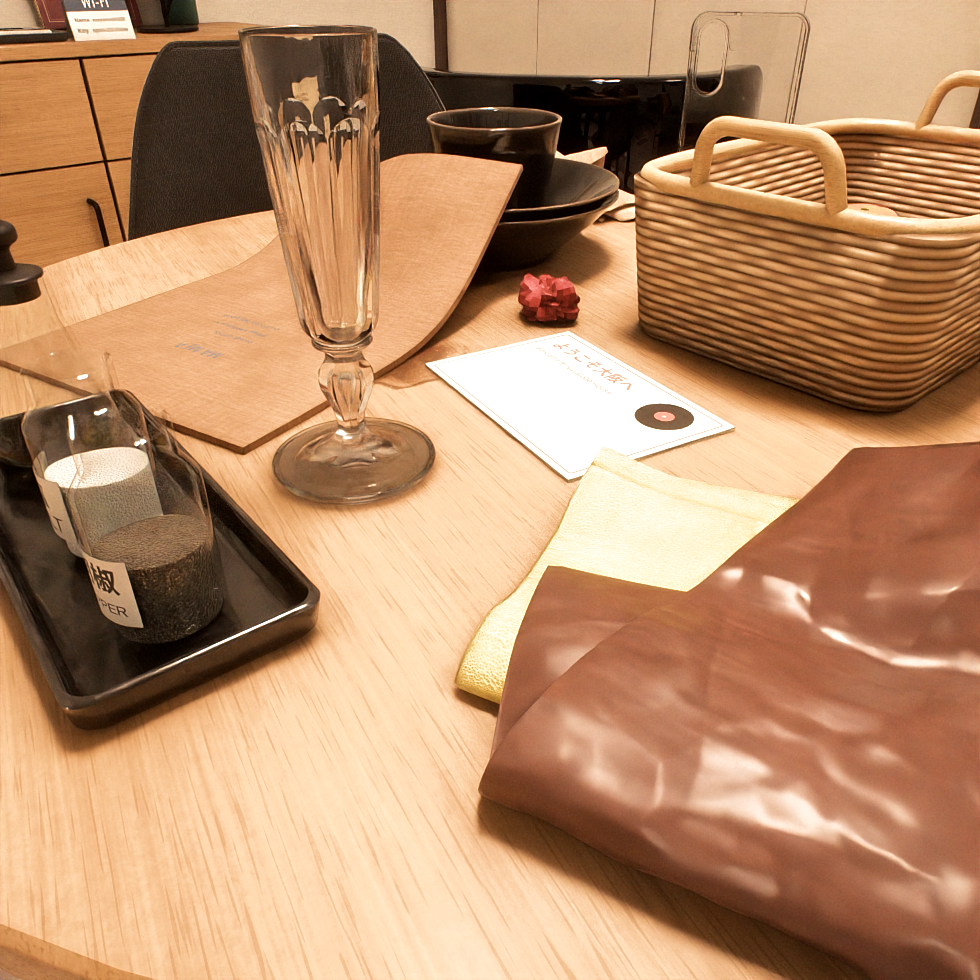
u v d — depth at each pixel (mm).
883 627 263
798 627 271
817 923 186
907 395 423
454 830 226
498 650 264
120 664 275
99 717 250
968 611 255
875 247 385
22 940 203
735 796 203
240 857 220
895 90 1477
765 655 248
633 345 511
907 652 256
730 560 304
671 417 426
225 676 276
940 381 444
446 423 426
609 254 668
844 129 604
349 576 320
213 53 739
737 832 197
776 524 320
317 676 275
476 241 536
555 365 481
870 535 296
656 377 471
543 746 217
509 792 218
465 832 226
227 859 220
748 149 545
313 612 285
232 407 432
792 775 204
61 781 241
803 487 373
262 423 417
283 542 339
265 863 219
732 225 437
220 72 745
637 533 326
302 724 258
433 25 2239
